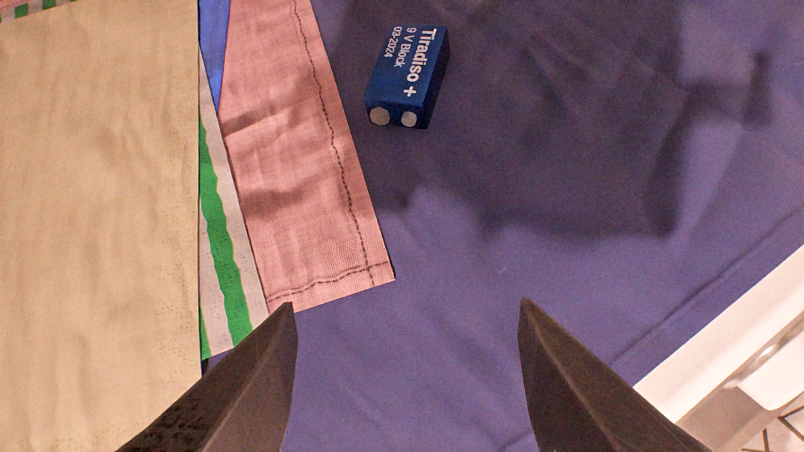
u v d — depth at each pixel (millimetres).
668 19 248
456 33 266
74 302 223
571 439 84
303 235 223
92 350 210
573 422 82
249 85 270
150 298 217
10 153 271
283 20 290
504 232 210
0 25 325
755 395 244
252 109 262
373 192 229
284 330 102
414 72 233
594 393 80
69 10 321
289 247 221
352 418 186
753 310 182
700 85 228
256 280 215
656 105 227
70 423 199
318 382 194
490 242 209
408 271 209
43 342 216
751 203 200
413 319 200
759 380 237
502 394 182
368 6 286
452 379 187
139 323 212
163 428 76
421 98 225
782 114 215
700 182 207
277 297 211
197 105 265
